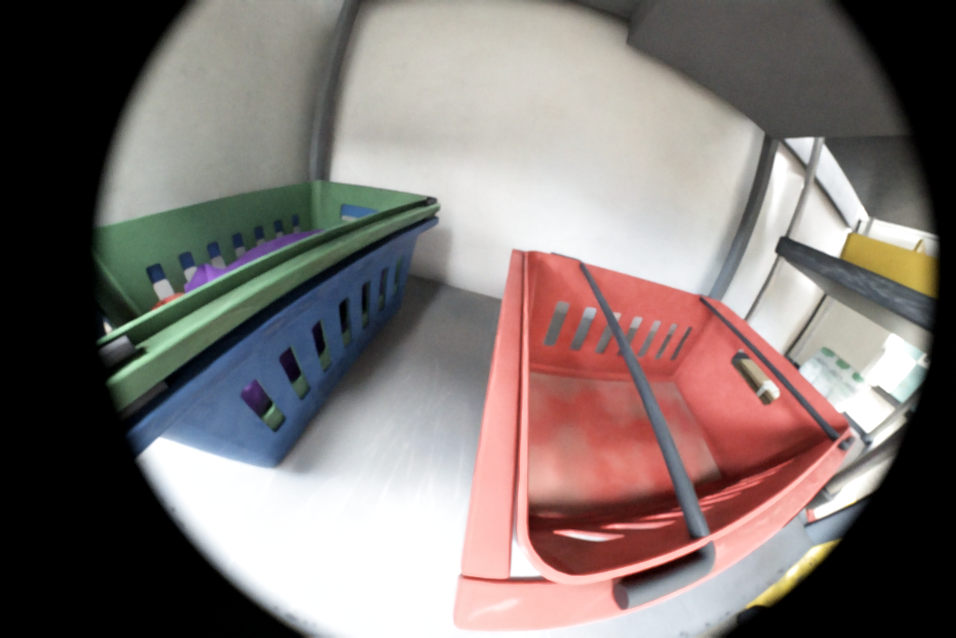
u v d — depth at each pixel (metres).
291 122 0.278
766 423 0.133
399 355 0.272
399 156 0.398
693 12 0.110
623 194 0.398
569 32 0.271
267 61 0.155
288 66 0.200
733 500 0.053
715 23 0.107
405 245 0.290
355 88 0.330
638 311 0.289
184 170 0.102
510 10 0.256
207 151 0.130
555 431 0.219
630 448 0.199
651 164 0.366
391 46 0.290
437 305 0.399
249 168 0.223
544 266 0.273
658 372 0.323
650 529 0.057
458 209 0.437
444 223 0.451
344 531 0.070
